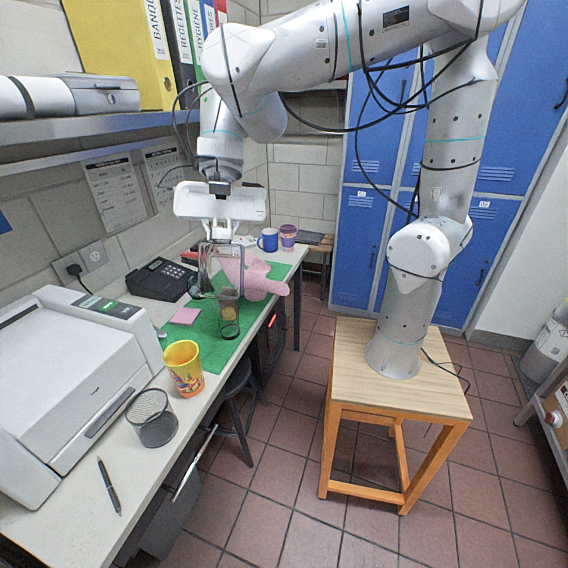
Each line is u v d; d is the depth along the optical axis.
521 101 1.138
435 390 0.720
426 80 1.204
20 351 0.585
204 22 0.854
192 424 0.620
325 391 1.526
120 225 0.990
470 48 0.453
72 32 0.743
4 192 0.672
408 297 0.621
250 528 1.037
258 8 1.575
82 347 0.592
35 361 0.561
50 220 0.779
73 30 0.723
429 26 0.400
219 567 0.949
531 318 1.588
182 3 0.760
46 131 0.508
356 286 1.900
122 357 0.604
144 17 0.662
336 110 1.736
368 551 0.978
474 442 1.284
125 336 0.619
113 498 0.494
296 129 1.875
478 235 1.469
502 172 1.287
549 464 1.199
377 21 0.397
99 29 0.704
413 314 0.640
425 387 0.728
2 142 0.452
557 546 0.977
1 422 0.454
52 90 0.527
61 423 0.498
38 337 0.619
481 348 1.763
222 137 0.575
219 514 1.074
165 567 0.951
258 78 0.454
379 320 0.734
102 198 0.908
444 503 1.092
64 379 0.524
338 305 2.041
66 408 0.502
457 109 0.480
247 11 1.480
